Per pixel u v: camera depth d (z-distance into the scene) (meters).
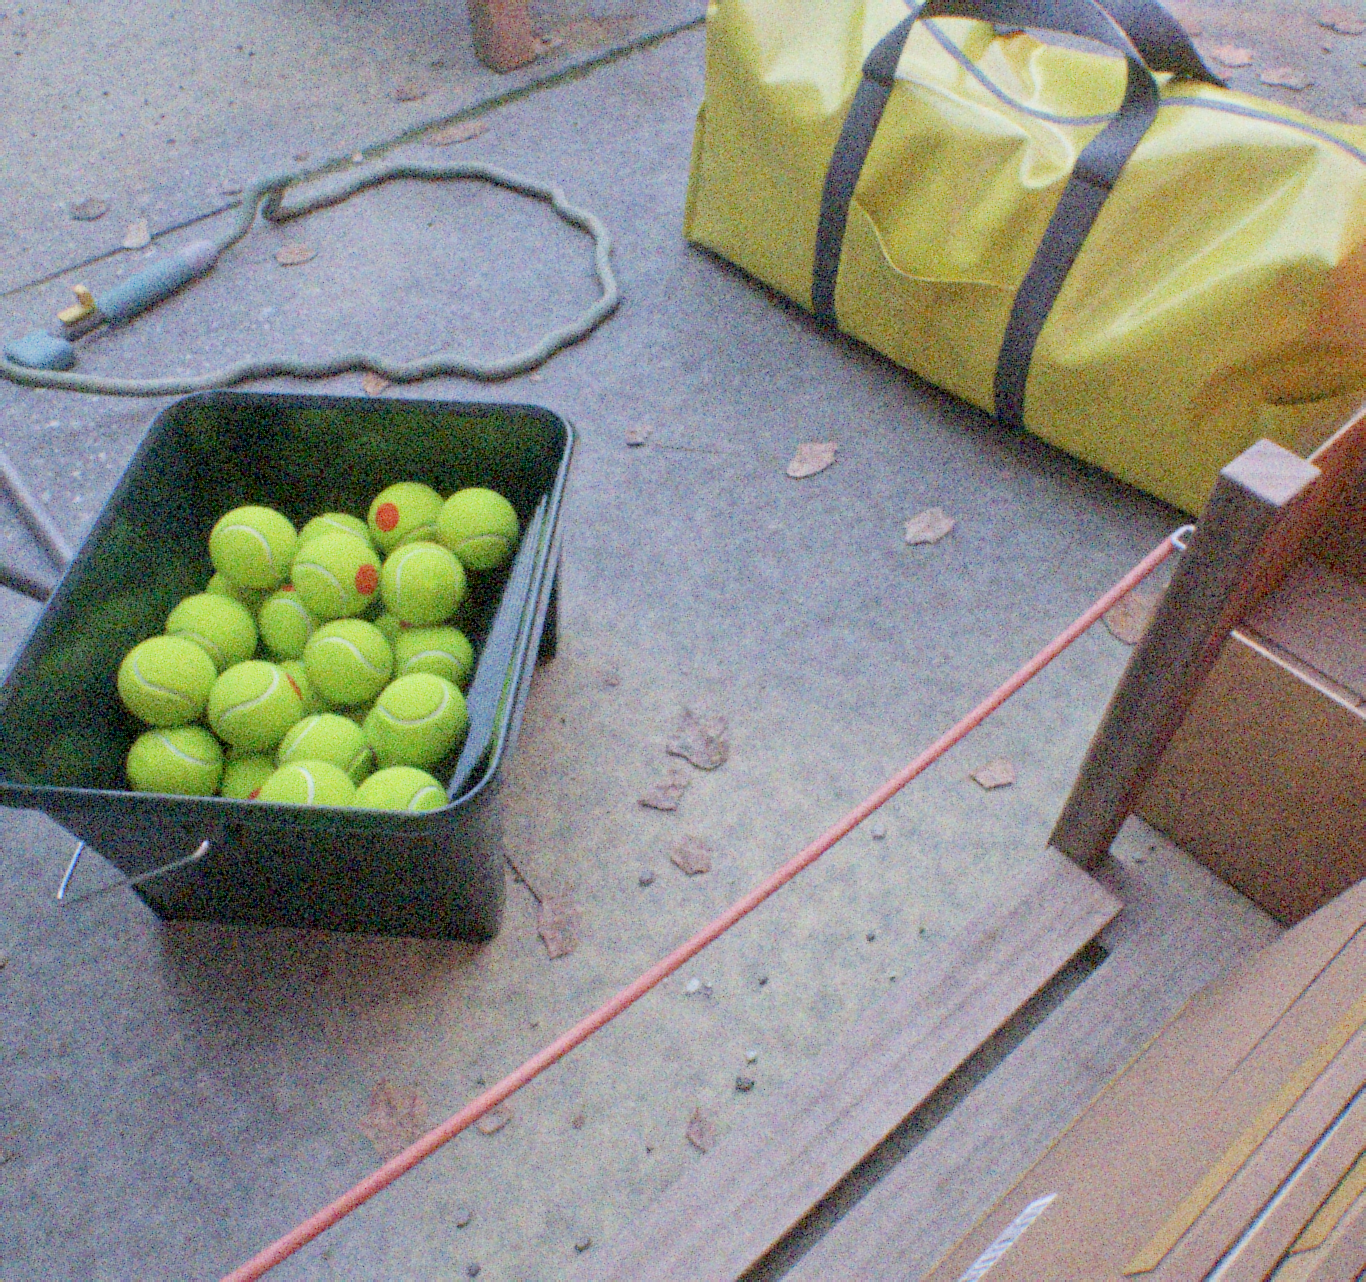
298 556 0.880
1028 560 1.135
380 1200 0.783
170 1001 0.872
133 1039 0.854
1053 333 1.088
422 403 0.918
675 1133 0.806
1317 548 1.108
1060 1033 0.790
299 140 1.668
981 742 1.004
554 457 0.930
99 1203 0.785
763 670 1.057
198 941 0.902
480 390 1.312
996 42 1.195
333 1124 0.814
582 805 0.972
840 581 1.122
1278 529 0.589
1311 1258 0.317
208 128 1.694
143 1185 0.791
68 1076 0.838
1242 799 0.848
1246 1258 0.330
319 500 0.998
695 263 1.459
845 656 1.065
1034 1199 0.606
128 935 0.906
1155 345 1.024
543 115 1.700
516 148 1.643
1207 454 1.080
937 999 0.807
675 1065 0.835
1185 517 1.167
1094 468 1.214
